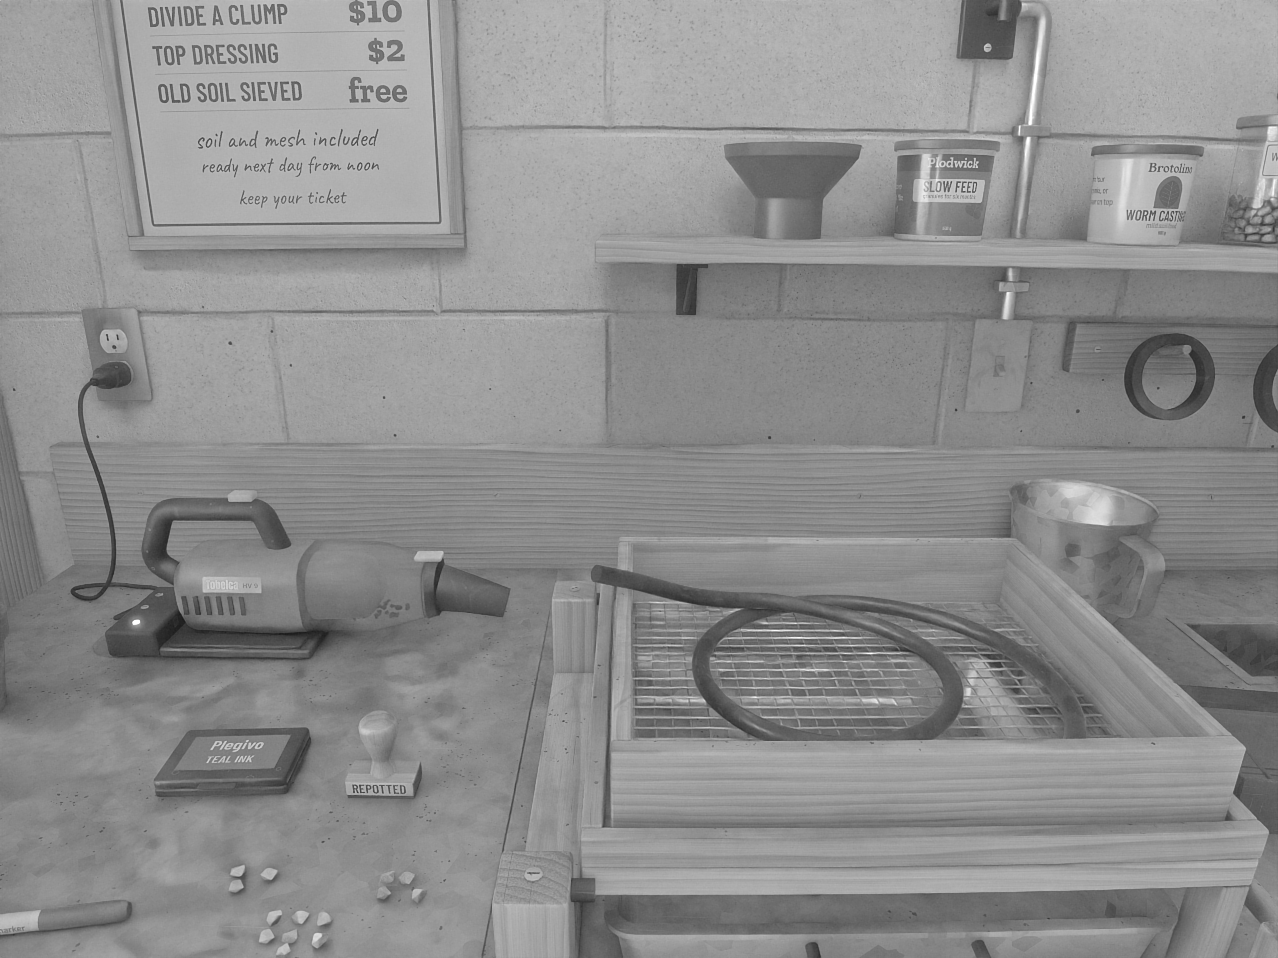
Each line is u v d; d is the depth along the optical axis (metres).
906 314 0.996
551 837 0.579
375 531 1.059
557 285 0.987
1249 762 0.692
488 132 0.933
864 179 0.948
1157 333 0.980
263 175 0.939
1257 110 0.921
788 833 0.451
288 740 0.702
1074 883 0.457
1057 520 0.886
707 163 0.943
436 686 0.813
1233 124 0.926
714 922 0.543
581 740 0.685
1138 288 0.985
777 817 0.459
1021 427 1.040
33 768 0.685
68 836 0.611
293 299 0.992
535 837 0.579
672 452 1.025
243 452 1.026
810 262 0.818
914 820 0.460
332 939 0.530
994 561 0.726
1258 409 0.968
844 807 0.457
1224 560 1.070
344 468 1.032
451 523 1.055
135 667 0.839
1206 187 0.948
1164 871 0.455
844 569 0.729
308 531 1.059
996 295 0.989
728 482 1.037
